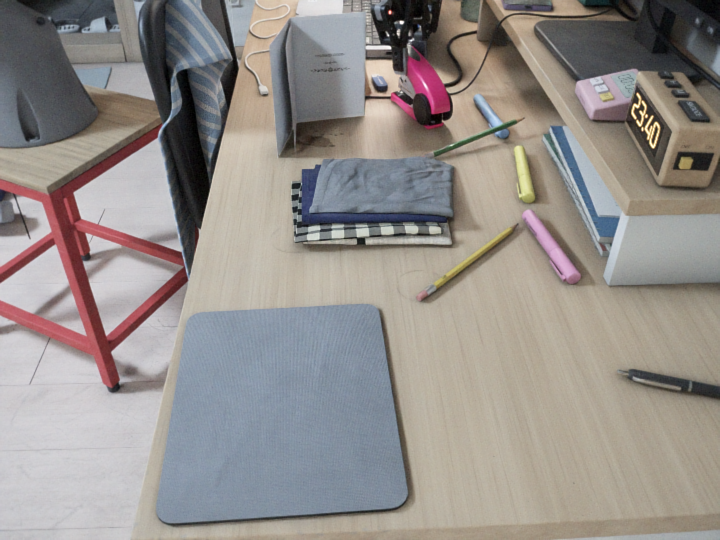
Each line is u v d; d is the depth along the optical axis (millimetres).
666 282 676
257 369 580
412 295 663
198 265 700
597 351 603
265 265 700
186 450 513
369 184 794
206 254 714
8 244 1960
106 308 1742
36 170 1218
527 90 1050
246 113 981
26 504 1293
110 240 1779
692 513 476
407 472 504
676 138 589
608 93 730
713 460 511
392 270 694
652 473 503
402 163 845
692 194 615
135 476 1345
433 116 962
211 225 757
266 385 566
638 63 830
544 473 503
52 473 1349
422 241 722
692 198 610
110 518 1272
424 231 720
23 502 1296
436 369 586
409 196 773
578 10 1033
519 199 801
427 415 546
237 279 682
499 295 664
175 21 918
